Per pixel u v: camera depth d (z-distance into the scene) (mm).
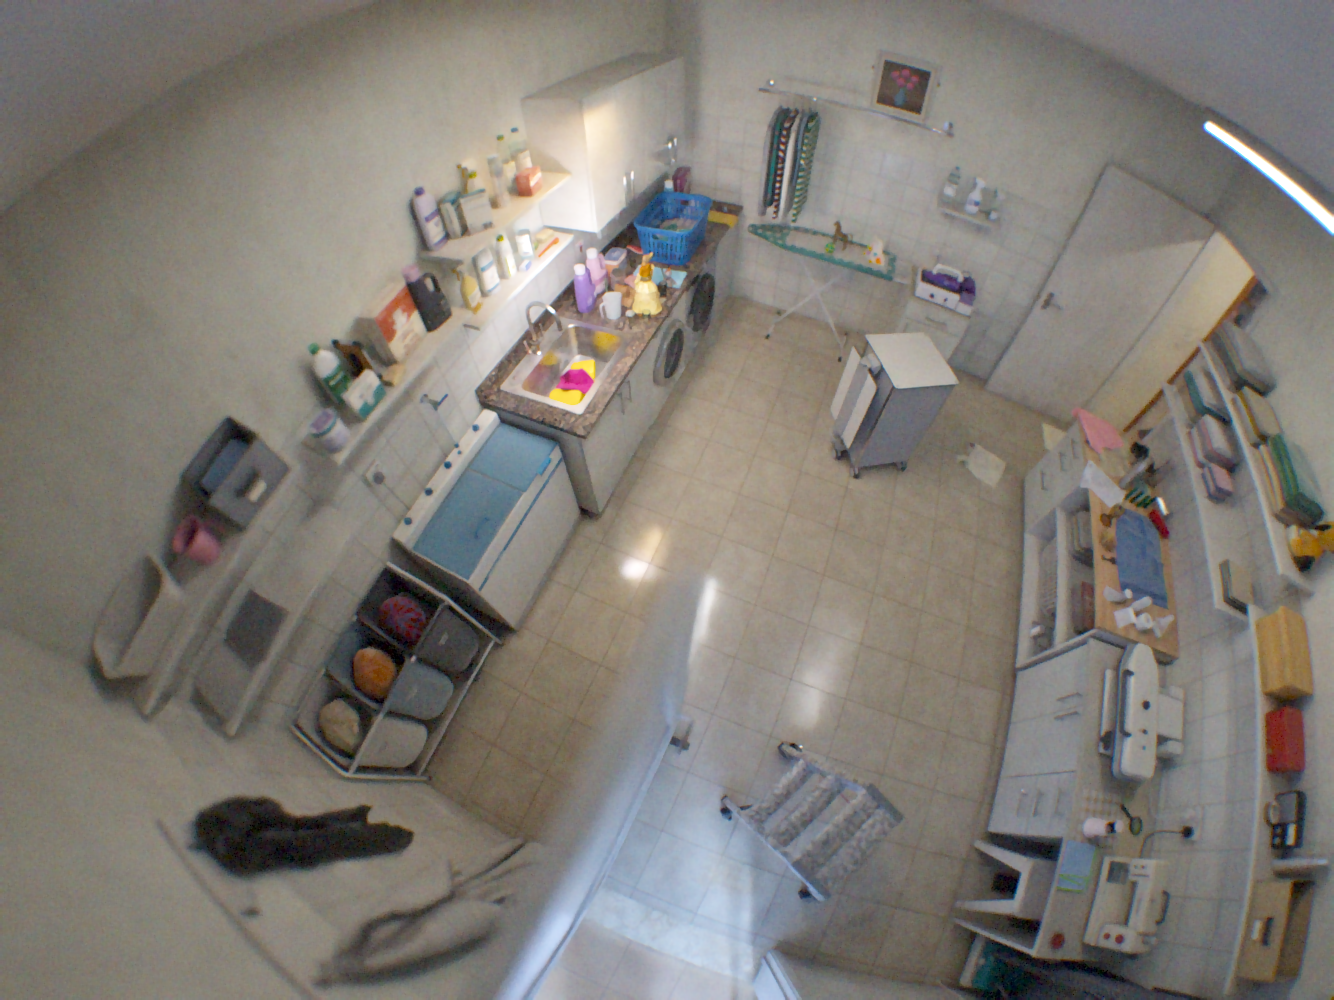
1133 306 2301
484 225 1678
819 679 2441
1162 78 671
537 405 2330
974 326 3283
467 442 2262
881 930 1695
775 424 3366
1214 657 1259
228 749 1086
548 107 1719
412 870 1159
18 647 539
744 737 2303
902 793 2074
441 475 2165
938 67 1965
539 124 1805
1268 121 195
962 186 2509
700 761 2248
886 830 1417
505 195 1759
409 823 1524
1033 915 1302
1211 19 70
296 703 1686
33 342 521
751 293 4069
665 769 2233
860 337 3858
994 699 2280
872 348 2534
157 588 974
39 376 558
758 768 2213
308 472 1514
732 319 3987
